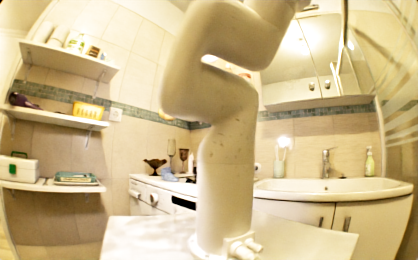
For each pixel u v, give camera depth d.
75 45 0.482
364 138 0.555
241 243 0.182
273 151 0.906
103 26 0.664
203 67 0.190
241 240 0.192
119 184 0.811
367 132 0.544
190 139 1.351
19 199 0.275
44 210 0.398
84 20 0.535
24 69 0.291
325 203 0.355
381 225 0.203
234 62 0.204
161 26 1.086
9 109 0.191
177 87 0.174
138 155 0.940
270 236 0.256
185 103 0.189
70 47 0.462
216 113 0.218
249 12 0.142
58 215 0.463
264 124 0.960
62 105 0.538
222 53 0.181
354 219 0.280
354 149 0.594
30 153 0.378
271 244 0.224
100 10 0.605
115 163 0.804
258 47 0.172
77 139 0.618
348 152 0.617
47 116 0.360
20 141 0.325
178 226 0.312
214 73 0.197
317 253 0.161
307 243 0.201
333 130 0.685
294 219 0.407
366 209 0.260
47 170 0.457
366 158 0.538
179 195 0.534
